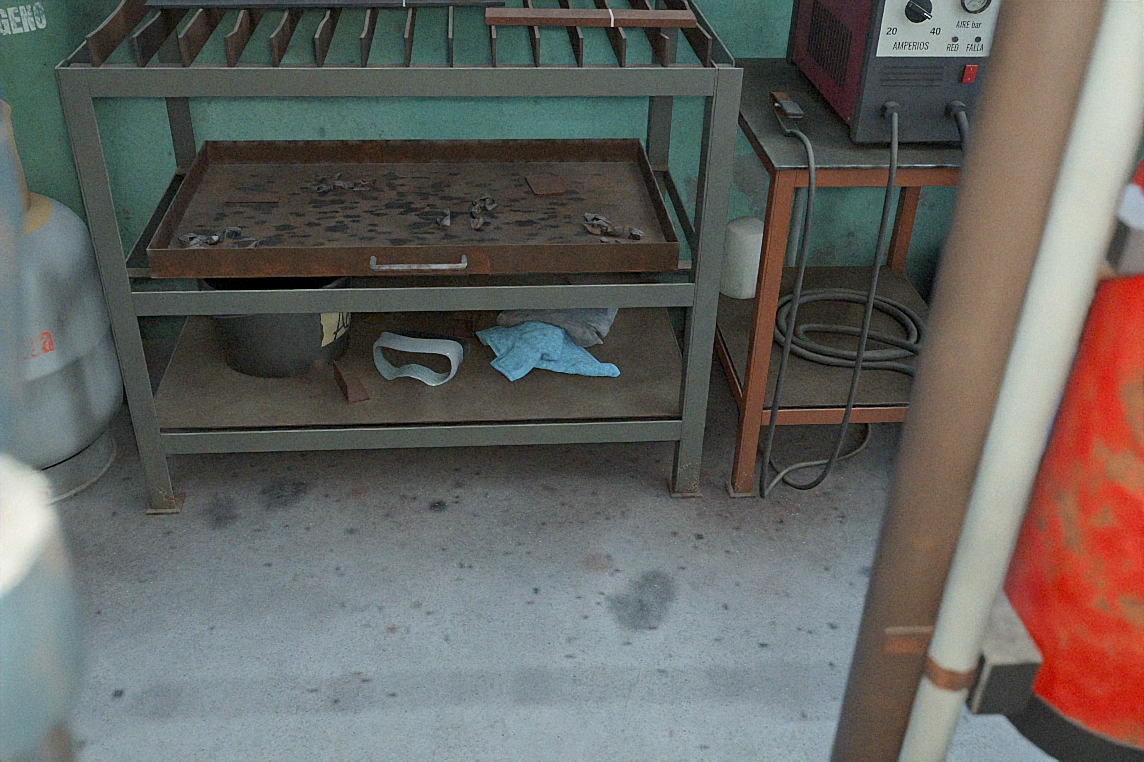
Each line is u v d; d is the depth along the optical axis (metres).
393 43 2.112
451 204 1.999
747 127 1.855
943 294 0.452
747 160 2.295
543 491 1.996
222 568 1.806
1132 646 0.502
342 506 1.946
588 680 1.625
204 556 1.829
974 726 1.571
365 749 1.512
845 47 1.740
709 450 2.113
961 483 0.479
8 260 0.239
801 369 2.013
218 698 1.580
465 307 1.757
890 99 1.678
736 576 1.820
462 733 1.539
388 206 1.981
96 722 1.540
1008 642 0.541
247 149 2.119
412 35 1.667
